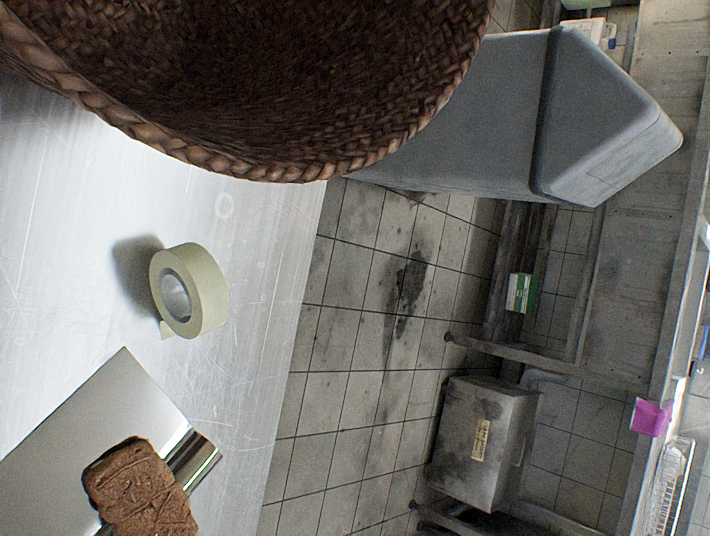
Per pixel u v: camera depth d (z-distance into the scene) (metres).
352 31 0.335
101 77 0.288
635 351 1.850
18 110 0.279
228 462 0.425
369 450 2.031
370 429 2.015
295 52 0.346
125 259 0.338
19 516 0.302
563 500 2.530
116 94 0.279
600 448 2.464
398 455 2.189
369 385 1.969
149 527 0.336
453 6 0.307
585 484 2.481
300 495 1.775
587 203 1.451
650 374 1.812
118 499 0.330
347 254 1.773
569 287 2.646
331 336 1.773
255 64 0.347
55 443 0.316
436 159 1.447
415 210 2.021
